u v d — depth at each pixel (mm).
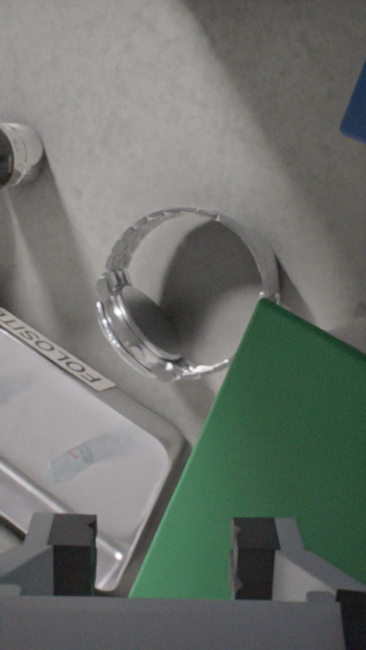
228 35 377
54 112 431
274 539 191
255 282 399
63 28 417
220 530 294
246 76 378
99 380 442
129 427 453
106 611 148
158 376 389
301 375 265
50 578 187
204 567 301
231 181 393
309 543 278
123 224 427
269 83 373
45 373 473
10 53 436
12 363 483
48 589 187
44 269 458
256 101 378
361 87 236
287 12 362
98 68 413
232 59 379
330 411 263
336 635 144
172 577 309
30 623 144
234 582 194
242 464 283
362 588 171
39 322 468
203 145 396
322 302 385
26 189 451
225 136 389
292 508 278
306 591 178
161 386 439
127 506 467
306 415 267
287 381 268
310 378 264
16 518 477
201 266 411
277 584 187
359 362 255
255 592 190
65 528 192
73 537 189
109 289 394
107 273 395
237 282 404
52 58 424
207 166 397
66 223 444
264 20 368
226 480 288
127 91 408
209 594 303
